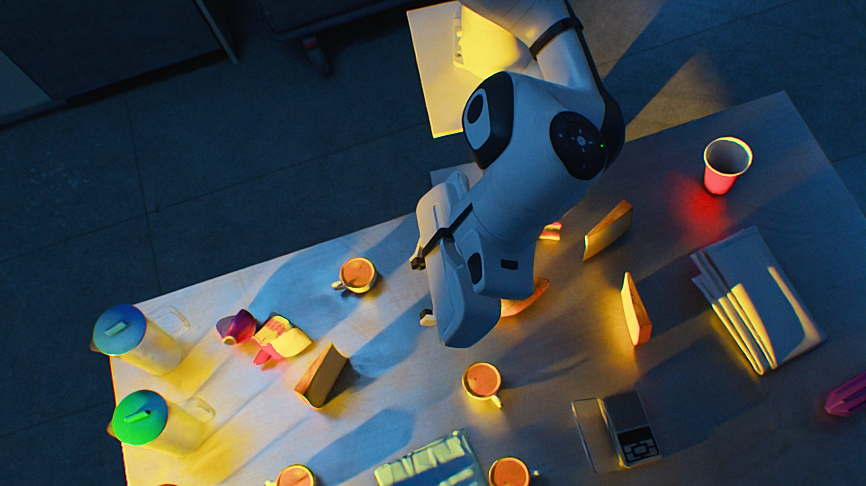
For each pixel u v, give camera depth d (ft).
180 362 4.960
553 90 2.760
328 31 9.444
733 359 4.545
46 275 8.563
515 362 4.695
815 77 8.379
